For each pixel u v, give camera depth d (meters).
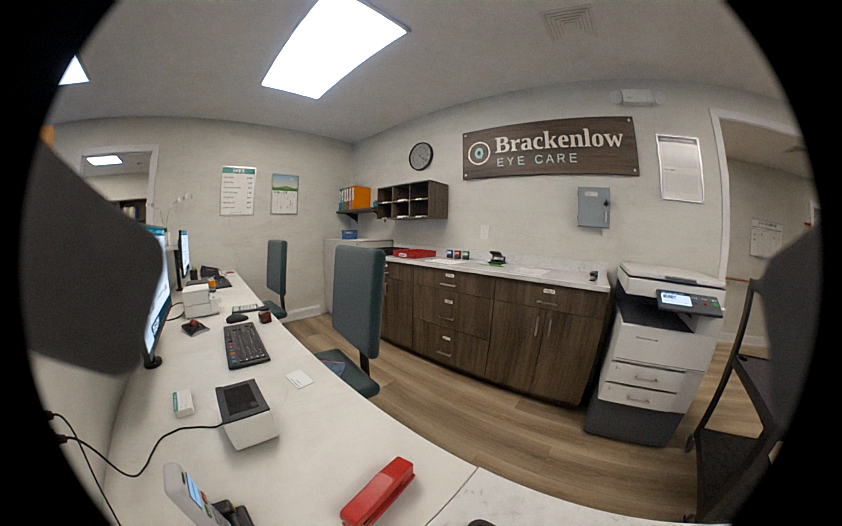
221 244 2.042
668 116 0.893
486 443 1.088
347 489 0.270
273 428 0.344
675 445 0.626
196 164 1.670
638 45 0.665
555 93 1.442
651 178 1.100
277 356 0.670
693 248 0.939
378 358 2.071
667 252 1.085
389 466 0.288
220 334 0.739
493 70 1.419
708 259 0.857
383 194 2.525
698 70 0.520
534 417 1.253
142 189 2.353
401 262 2.045
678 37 0.413
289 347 0.742
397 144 2.630
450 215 2.266
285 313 1.833
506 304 1.485
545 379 1.323
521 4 0.716
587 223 1.418
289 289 2.749
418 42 1.160
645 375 0.782
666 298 0.715
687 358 0.629
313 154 2.749
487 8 0.799
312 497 0.240
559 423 1.154
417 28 1.020
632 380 0.828
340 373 1.040
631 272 0.878
